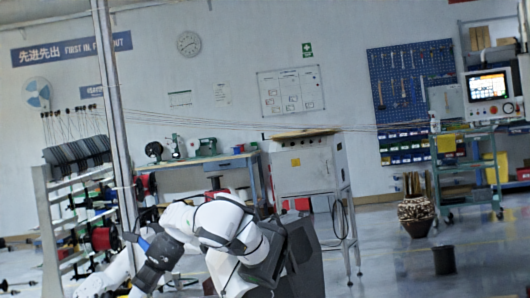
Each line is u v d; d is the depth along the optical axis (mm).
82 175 9465
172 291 9961
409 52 13677
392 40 13724
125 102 14413
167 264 3114
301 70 13952
